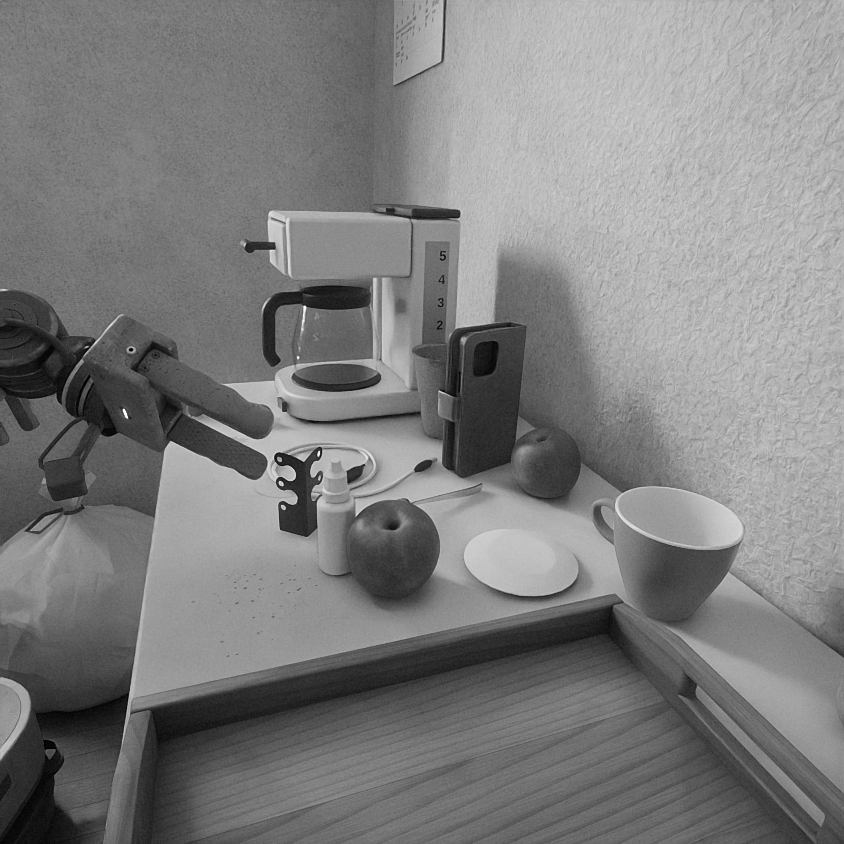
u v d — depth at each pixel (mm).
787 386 434
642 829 273
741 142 452
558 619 374
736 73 451
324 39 1301
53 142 1209
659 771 301
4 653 1149
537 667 364
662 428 563
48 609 1121
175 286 1382
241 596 431
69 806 1043
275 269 1442
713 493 510
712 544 433
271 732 314
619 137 583
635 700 343
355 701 335
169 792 282
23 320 440
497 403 615
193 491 574
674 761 306
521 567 455
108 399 434
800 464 430
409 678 350
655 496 452
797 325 422
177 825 267
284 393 757
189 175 1310
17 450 1398
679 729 325
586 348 668
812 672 380
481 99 857
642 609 423
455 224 709
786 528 445
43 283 1293
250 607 420
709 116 478
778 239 430
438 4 958
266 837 264
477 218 906
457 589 447
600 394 651
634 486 610
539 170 727
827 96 387
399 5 1135
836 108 382
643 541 391
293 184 1386
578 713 333
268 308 725
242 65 1268
